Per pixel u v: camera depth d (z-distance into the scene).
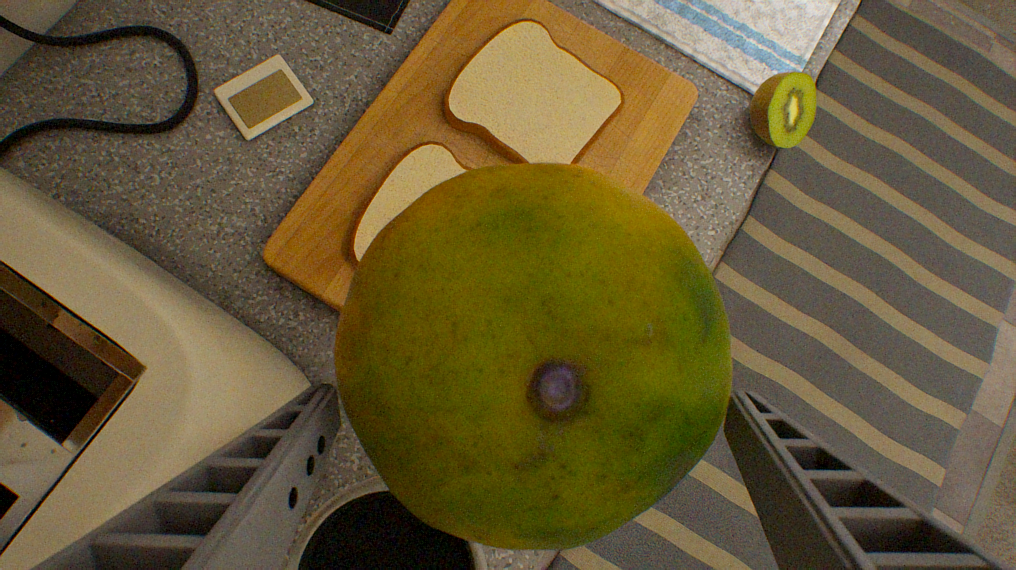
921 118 1.617
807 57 0.539
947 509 1.369
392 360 0.104
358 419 0.115
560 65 0.479
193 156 0.473
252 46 0.501
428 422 0.102
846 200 1.535
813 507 0.092
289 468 0.107
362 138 0.464
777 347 1.424
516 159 0.461
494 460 0.102
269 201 0.469
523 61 0.478
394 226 0.118
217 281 0.450
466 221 0.109
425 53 0.487
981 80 1.663
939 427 1.403
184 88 0.486
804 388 1.405
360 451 0.429
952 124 1.620
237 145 0.478
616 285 0.103
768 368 1.409
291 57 0.501
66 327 0.249
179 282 0.373
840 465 0.103
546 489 0.103
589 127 0.468
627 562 1.280
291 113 0.484
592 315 0.101
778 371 1.409
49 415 0.257
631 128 0.486
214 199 0.466
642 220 0.113
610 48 0.502
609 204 0.112
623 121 0.486
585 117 0.470
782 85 0.475
